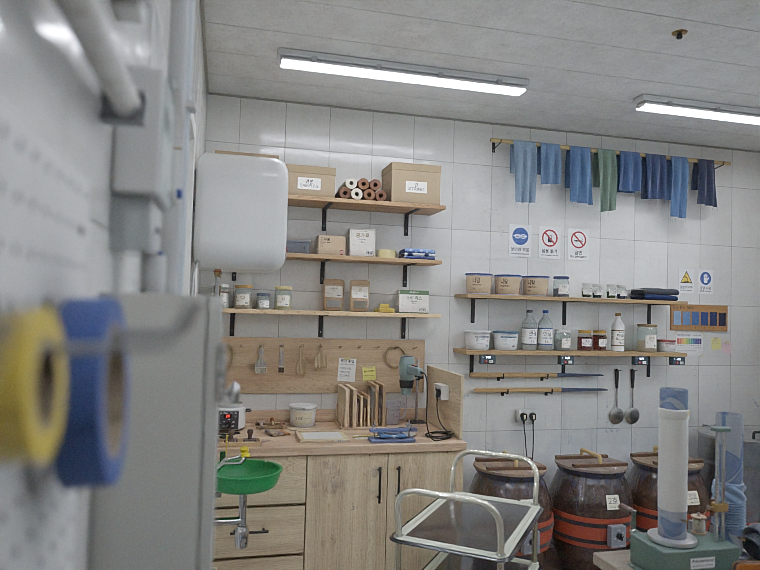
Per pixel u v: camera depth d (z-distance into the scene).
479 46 2.737
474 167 3.819
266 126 3.519
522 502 2.881
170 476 0.644
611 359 4.014
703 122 3.721
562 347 3.768
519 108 3.561
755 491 3.580
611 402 4.005
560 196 3.957
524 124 3.864
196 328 0.655
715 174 4.248
